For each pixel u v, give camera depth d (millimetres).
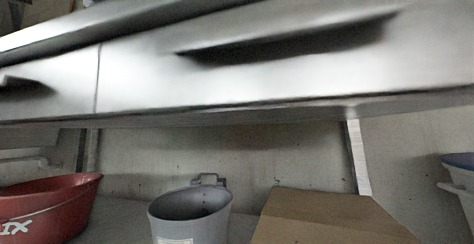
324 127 653
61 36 211
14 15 430
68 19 206
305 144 664
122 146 948
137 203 794
